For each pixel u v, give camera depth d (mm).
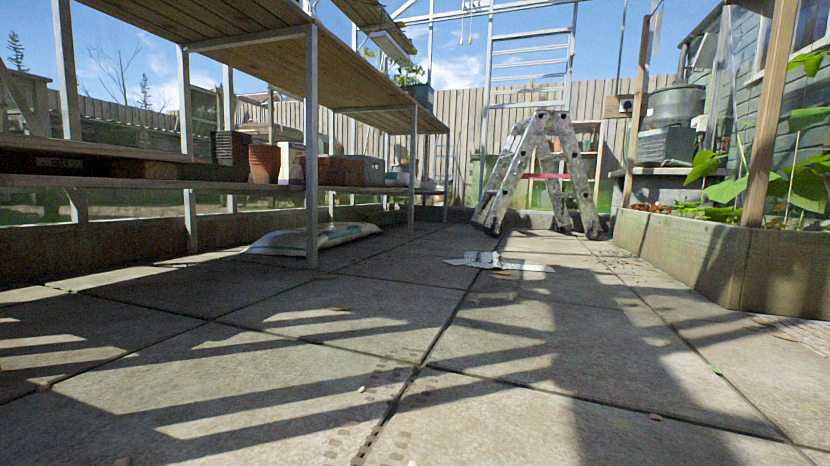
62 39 980
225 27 1112
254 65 1457
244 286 933
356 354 575
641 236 1553
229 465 339
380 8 2217
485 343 627
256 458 349
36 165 647
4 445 356
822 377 544
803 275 808
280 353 570
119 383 472
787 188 1331
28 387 453
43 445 358
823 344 661
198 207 1445
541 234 2361
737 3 1784
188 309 749
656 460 362
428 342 626
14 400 436
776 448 385
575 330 703
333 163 1505
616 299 924
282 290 912
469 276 1122
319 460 349
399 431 393
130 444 363
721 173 1910
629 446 381
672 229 1226
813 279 803
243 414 416
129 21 1092
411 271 1167
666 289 1041
